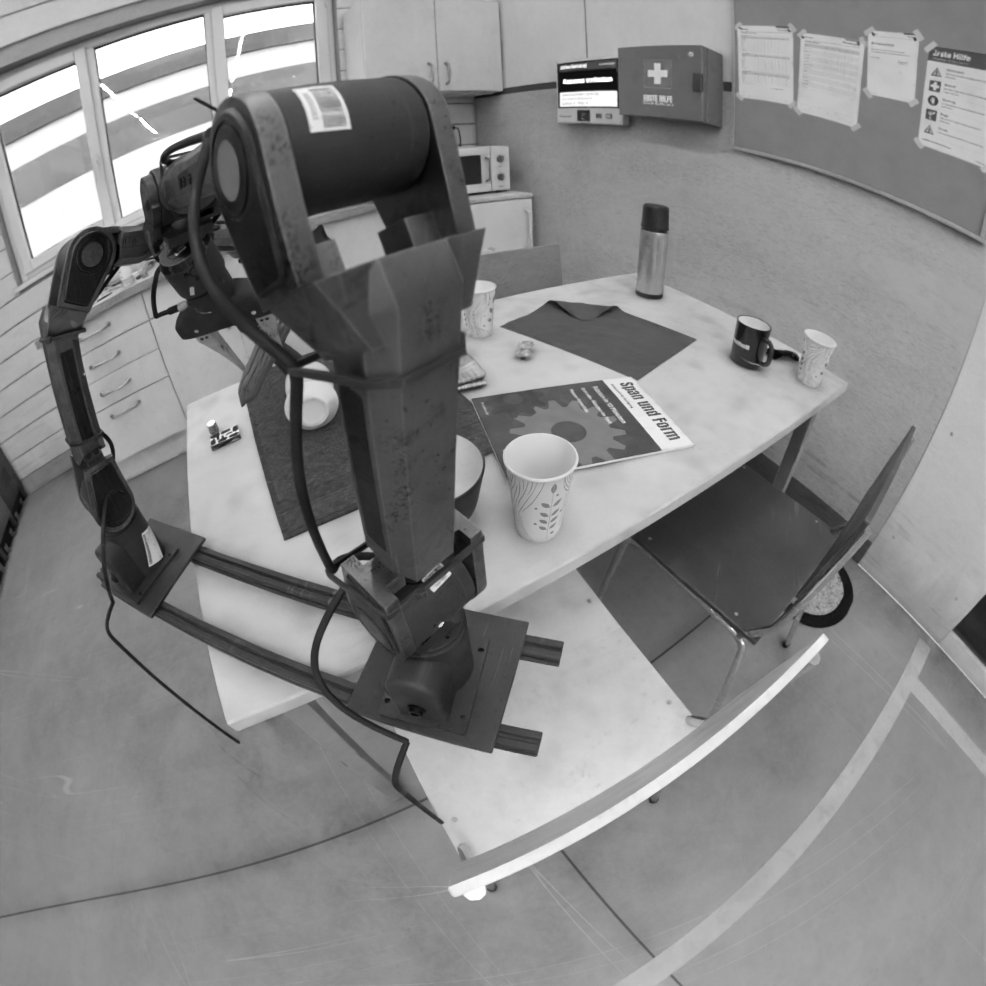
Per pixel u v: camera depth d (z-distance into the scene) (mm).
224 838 799
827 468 1366
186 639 1250
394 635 284
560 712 680
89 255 286
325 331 155
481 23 1493
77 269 280
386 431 185
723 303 1508
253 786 927
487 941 658
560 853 825
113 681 1095
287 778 957
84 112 1002
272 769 971
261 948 580
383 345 154
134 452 1771
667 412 749
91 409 369
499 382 830
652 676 712
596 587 1385
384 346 155
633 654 747
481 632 445
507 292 1374
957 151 465
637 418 729
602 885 751
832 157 817
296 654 454
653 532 943
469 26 1486
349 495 626
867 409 1135
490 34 1561
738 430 711
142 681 1115
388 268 140
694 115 1050
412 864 811
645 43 1075
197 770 933
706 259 1477
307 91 107
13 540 1562
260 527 592
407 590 303
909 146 579
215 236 436
